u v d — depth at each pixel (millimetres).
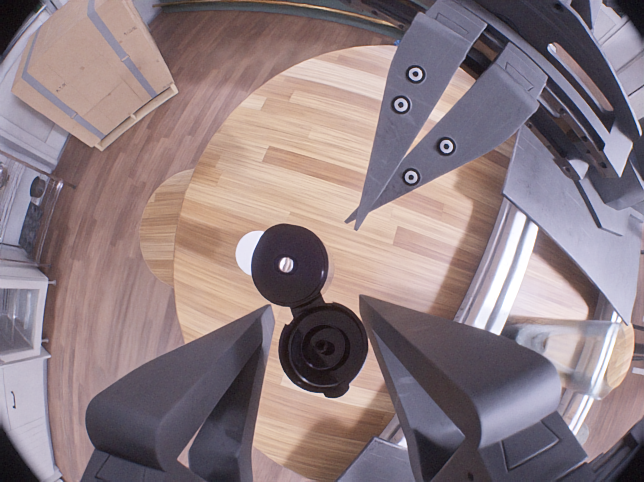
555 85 58
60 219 1268
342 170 276
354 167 277
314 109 287
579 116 59
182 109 1429
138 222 1300
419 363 50
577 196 241
